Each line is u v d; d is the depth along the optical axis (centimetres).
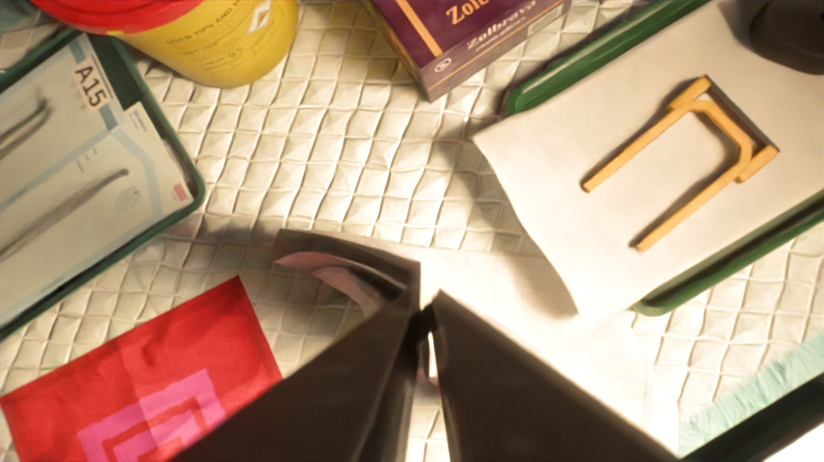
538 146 42.6
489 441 6.1
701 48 43.4
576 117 44.0
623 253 42.1
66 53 47.9
